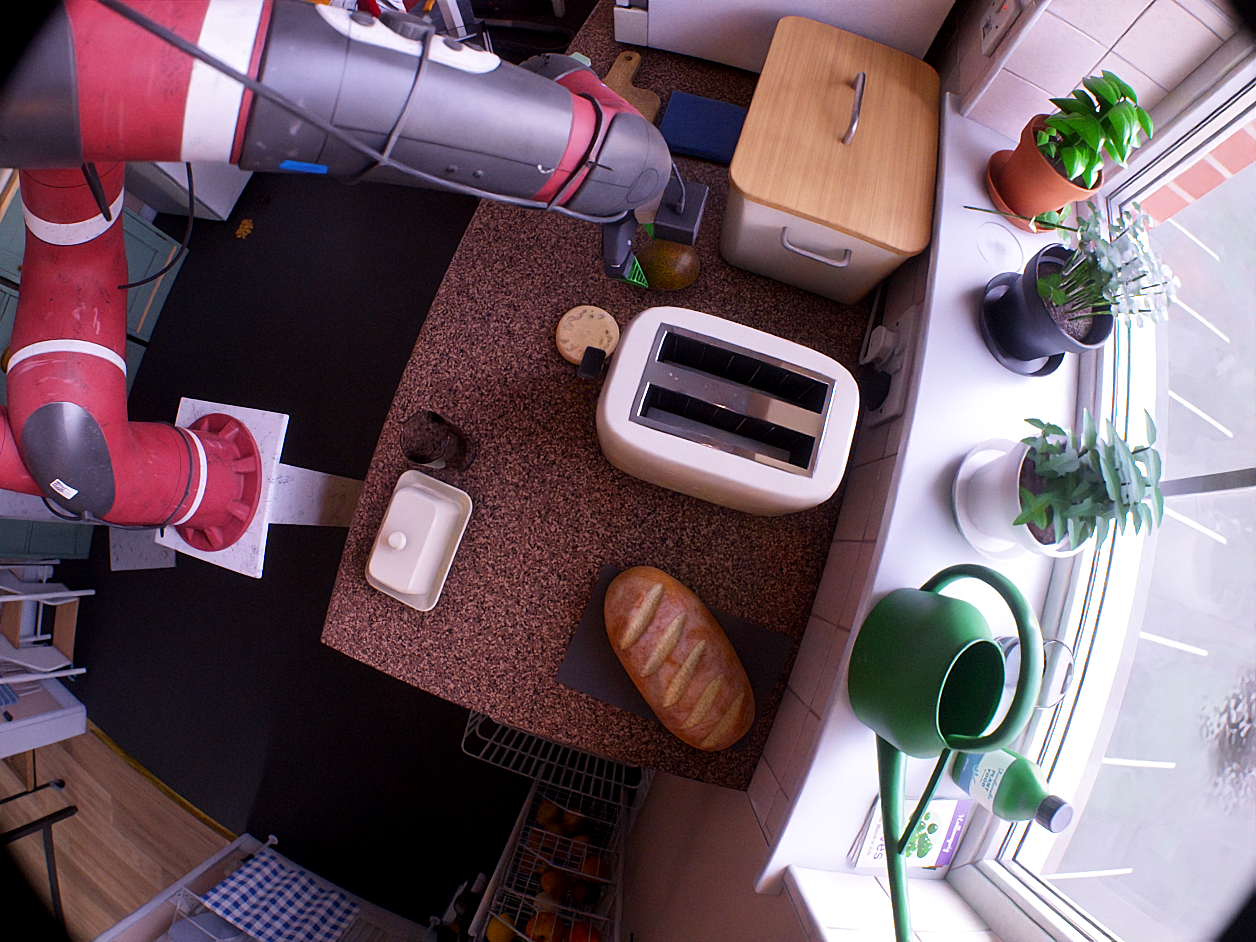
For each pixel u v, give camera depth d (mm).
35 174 211
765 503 530
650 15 692
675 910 693
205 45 134
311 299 1670
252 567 629
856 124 514
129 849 1348
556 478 679
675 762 632
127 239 1375
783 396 582
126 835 1358
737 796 670
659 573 614
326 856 1405
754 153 539
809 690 566
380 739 1476
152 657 1485
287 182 1744
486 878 1373
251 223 1719
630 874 1128
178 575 1532
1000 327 477
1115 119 320
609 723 639
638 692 641
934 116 555
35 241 263
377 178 247
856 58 567
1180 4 238
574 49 779
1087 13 315
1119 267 314
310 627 1521
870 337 646
